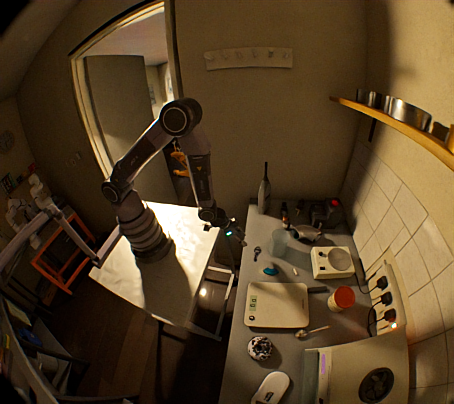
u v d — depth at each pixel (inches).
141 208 21.66
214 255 59.40
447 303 4.62
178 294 20.84
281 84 22.77
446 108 5.30
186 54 20.31
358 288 19.84
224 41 18.62
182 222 32.04
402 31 5.47
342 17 11.65
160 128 12.60
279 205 35.95
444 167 7.47
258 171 34.71
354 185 27.97
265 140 30.05
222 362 34.27
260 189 30.78
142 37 47.57
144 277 22.64
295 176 34.20
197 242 28.18
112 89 34.34
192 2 12.98
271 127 28.20
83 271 54.81
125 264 24.26
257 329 17.67
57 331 27.01
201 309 48.22
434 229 8.85
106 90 32.10
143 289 21.00
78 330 32.33
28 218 37.83
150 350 34.97
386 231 17.60
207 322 44.71
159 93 149.09
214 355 36.05
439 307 5.44
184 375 29.94
